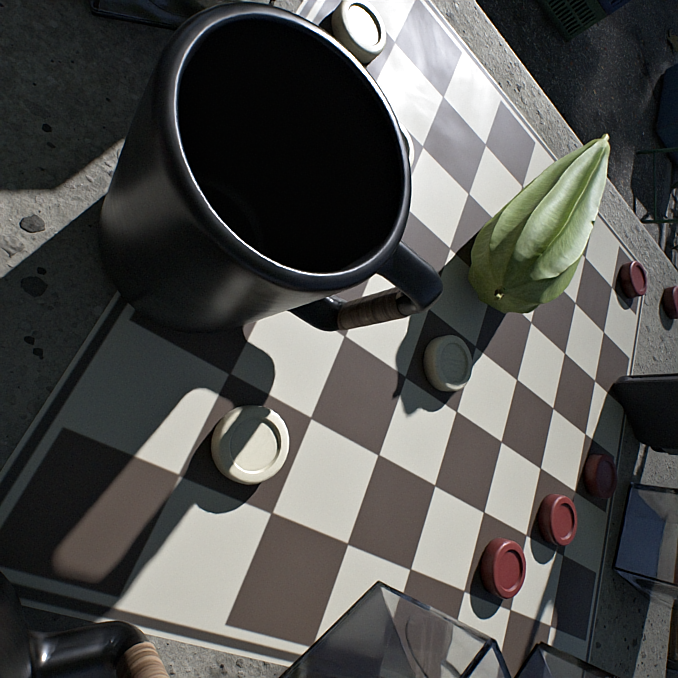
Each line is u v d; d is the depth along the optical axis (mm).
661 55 2617
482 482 307
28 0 189
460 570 287
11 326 173
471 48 355
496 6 1727
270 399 228
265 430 215
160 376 201
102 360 189
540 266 273
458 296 314
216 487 209
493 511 310
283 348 235
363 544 249
